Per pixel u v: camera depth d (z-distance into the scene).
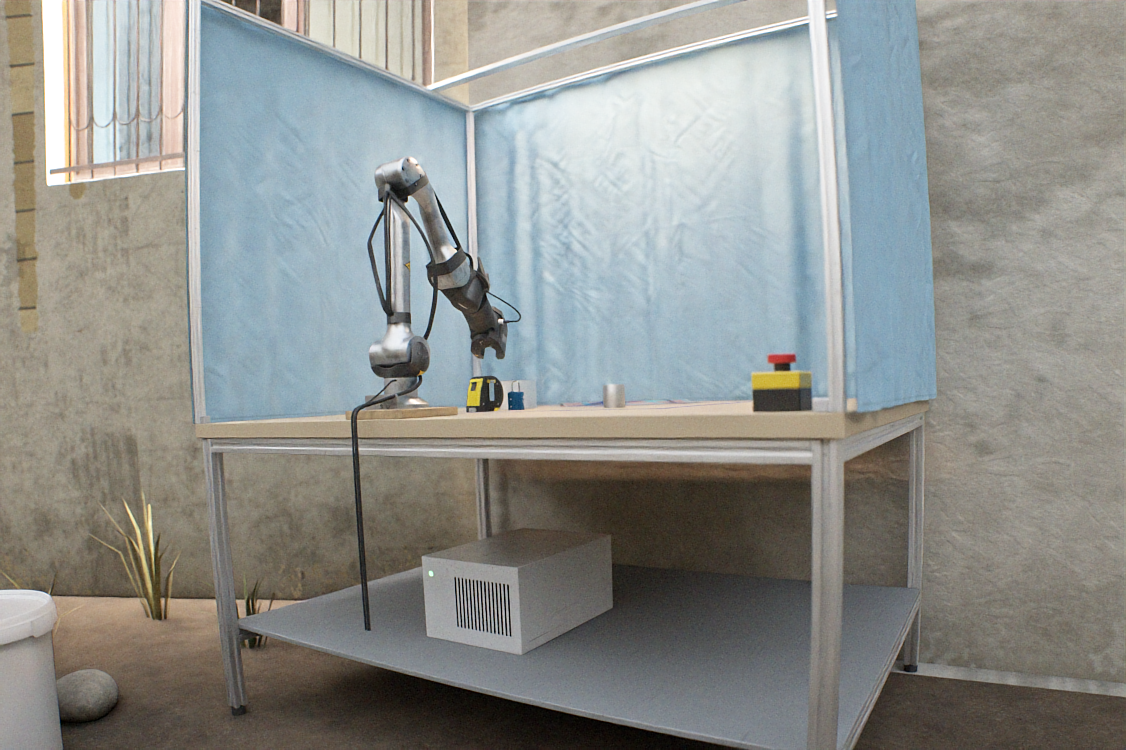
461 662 1.473
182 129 2.801
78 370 2.783
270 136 1.867
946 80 1.772
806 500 2.074
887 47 1.265
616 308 2.309
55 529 2.836
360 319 2.159
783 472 2.104
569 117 2.340
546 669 1.424
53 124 2.751
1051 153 1.662
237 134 1.785
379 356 1.424
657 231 2.209
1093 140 1.610
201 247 1.721
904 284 1.319
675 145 2.155
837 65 1.898
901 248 1.297
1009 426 1.774
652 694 1.282
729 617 1.708
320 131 1.998
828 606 0.965
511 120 2.457
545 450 1.191
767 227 2.054
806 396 1.019
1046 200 1.679
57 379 2.789
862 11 1.044
